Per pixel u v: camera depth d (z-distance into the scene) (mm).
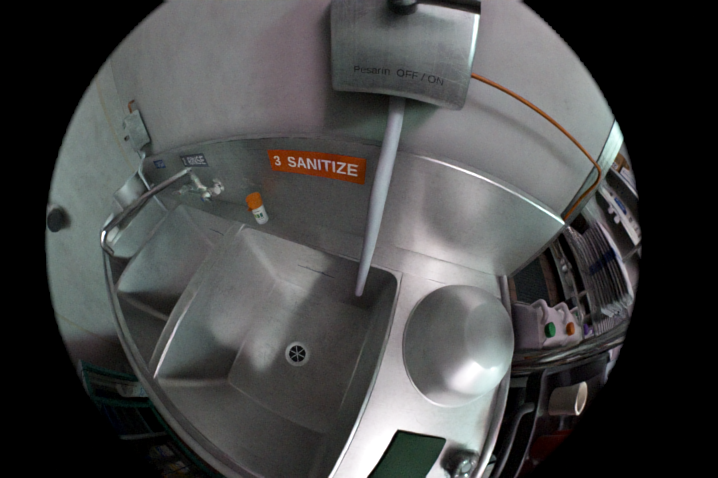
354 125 244
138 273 356
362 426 167
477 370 150
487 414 137
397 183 261
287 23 114
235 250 413
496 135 160
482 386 141
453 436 128
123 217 199
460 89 93
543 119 93
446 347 189
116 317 189
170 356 208
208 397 242
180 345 243
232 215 454
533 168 155
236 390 377
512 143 152
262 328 548
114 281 276
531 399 114
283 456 161
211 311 351
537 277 1170
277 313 589
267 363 469
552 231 169
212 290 350
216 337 371
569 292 810
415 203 276
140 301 359
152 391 122
